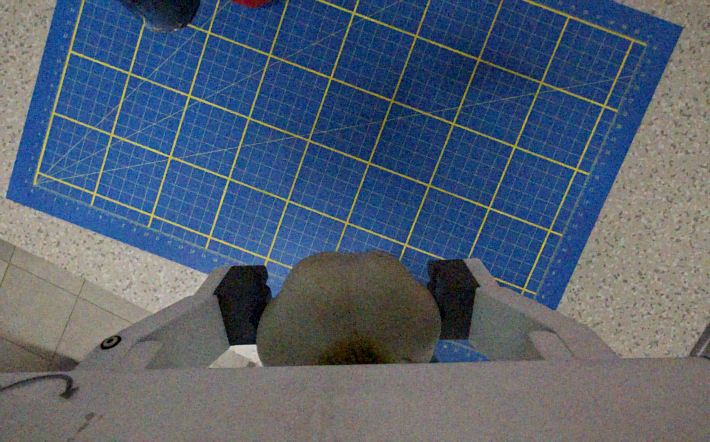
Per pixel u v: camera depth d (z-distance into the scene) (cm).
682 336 24.7
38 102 24.7
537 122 23.4
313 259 7.9
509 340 7.4
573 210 23.9
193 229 25.1
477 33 23.0
